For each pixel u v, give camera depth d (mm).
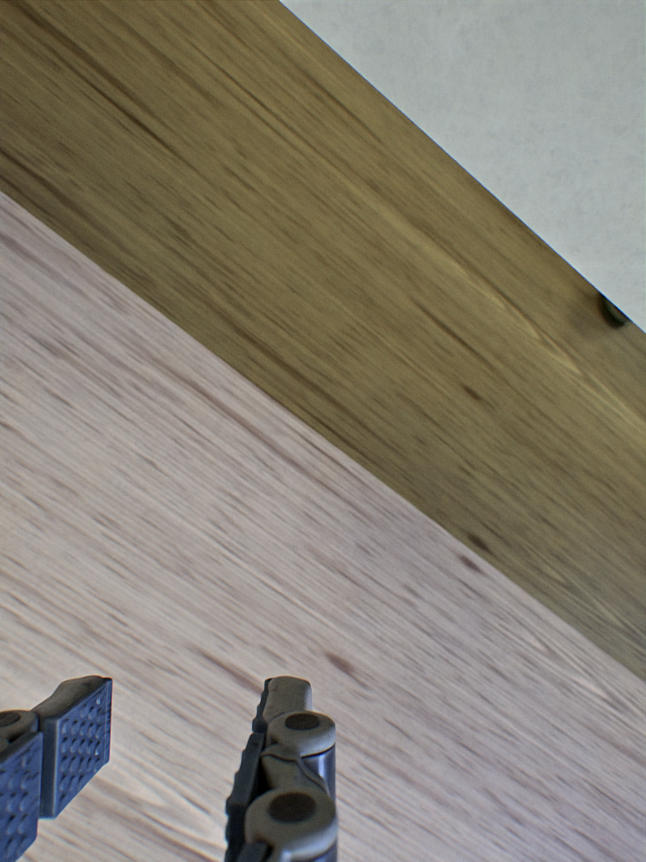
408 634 448
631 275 175
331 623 425
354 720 409
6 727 118
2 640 336
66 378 400
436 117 167
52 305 412
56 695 138
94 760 141
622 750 500
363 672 423
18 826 109
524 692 477
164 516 398
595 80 140
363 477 477
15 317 399
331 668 414
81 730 133
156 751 351
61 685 143
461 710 447
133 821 334
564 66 141
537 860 433
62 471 379
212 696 374
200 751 361
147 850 333
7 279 405
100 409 403
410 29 152
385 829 393
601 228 168
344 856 377
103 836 326
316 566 434
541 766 461
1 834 104
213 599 394
